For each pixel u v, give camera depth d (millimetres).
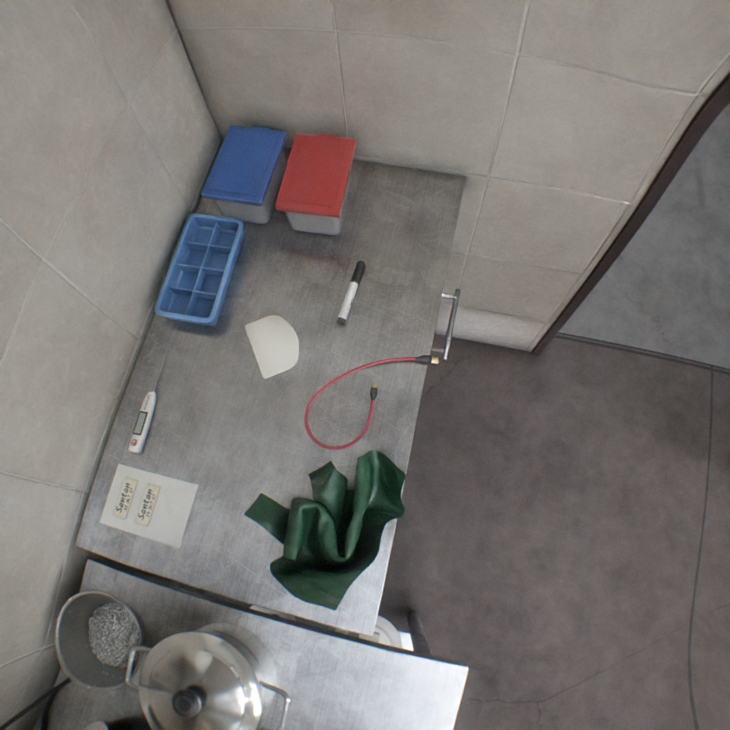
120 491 848
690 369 1728
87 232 730
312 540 777
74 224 696
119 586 828
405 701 748
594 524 1583
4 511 641
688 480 1604
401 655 773
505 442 1686
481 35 707
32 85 545
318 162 943
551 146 891
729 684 1394
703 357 1739
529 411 1715
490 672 1458
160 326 951
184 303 960
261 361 913
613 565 1537
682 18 606
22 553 687
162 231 937
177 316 915
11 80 521
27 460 684
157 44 757
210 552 812
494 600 1529
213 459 862
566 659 1452
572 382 1740
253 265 983
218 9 747
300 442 863
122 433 886
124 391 920
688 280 1842
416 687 755
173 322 952
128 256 849
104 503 847
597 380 1737
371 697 753
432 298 938
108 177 746
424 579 1561
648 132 785
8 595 663
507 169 977
